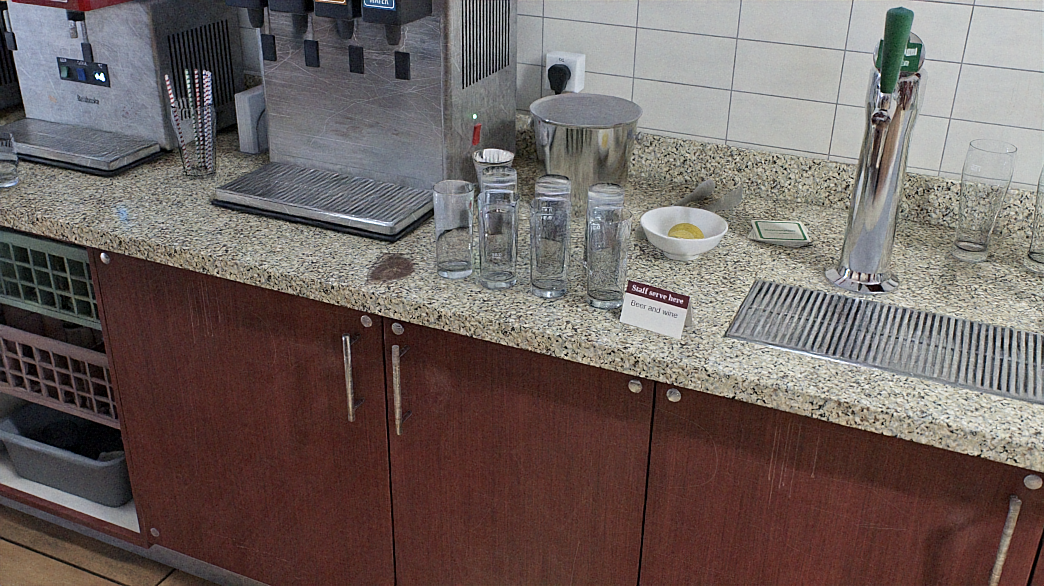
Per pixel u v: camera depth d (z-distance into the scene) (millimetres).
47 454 2304
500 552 1804
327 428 1857
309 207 1847
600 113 1994
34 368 2359
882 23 1830
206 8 2183
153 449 2090
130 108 2161
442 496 1807
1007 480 1365
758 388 1411
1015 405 1362
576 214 1910
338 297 1659
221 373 1914
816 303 1615
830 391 1385
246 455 1979
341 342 1757
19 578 2311
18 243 2074
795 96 1945
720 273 1712
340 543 1970
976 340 1558
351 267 1706
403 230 1819
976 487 1387
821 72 1907
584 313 1574
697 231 1778
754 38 1932
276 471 1962
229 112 2317
